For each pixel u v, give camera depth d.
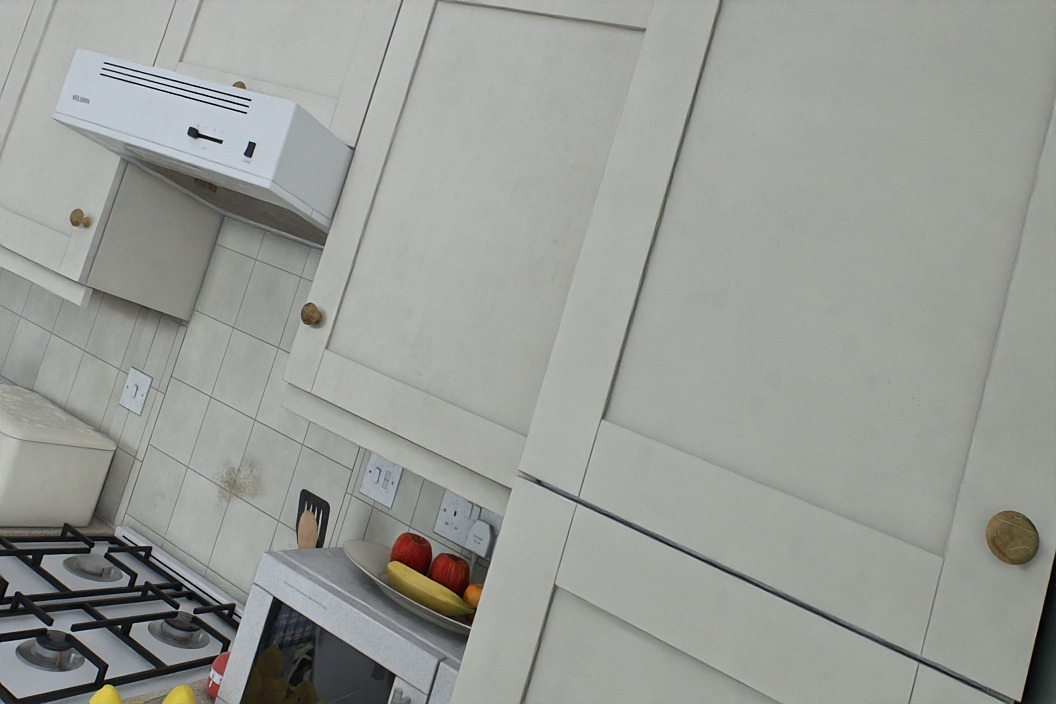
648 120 0.727
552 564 0.680
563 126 1.130
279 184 1.135
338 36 1.347
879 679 0.564
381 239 1.223
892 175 0.637
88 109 1.321
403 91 1.254
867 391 0.612
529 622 0.678
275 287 1.677
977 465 0.566
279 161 1.123
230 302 1.721
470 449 1.079
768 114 0.689
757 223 0.674
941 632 0.554
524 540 0.695
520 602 0.685
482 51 1.215
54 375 1.910
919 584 0.566
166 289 1.682
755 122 0.693
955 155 0.620
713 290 0.678
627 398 0.690
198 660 1.276
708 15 0.723
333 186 1.248
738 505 0.627
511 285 1.113
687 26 0.729
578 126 1.120
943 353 0.596
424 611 1.052
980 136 0.615
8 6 1.786
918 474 0.587
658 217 0.705
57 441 1.544
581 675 0.659
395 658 0.976
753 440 0.640
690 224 0.698
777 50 0.697
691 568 0.632
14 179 1.645
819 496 0.611
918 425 0.593
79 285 1.512
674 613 0.631
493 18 1.219
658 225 0.710
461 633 1.087
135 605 1.418
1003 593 0.544
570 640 0.668
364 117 1.279
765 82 0.696
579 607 0.671
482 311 1.124
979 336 0.588
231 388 1.671
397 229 1.214
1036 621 0.533
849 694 0.570
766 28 0.706
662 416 0.674
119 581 1.491
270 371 1.637
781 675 0.591
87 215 1.513
